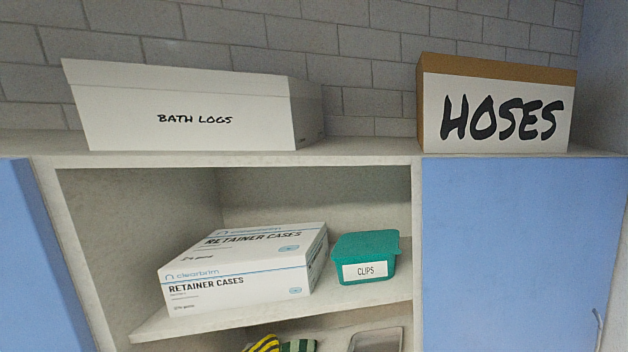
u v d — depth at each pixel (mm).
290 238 577
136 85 382
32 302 362
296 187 693
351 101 697
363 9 657
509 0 757
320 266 616
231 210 662
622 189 633
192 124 413
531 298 630
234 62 608
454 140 524
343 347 754
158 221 492
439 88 491
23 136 457
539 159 546
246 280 499
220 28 587
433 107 496
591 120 800
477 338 609
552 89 569
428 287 539
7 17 495
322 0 629
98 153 371
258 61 620
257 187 666
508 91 538
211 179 623
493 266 575
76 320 386
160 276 454
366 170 734
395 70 711
